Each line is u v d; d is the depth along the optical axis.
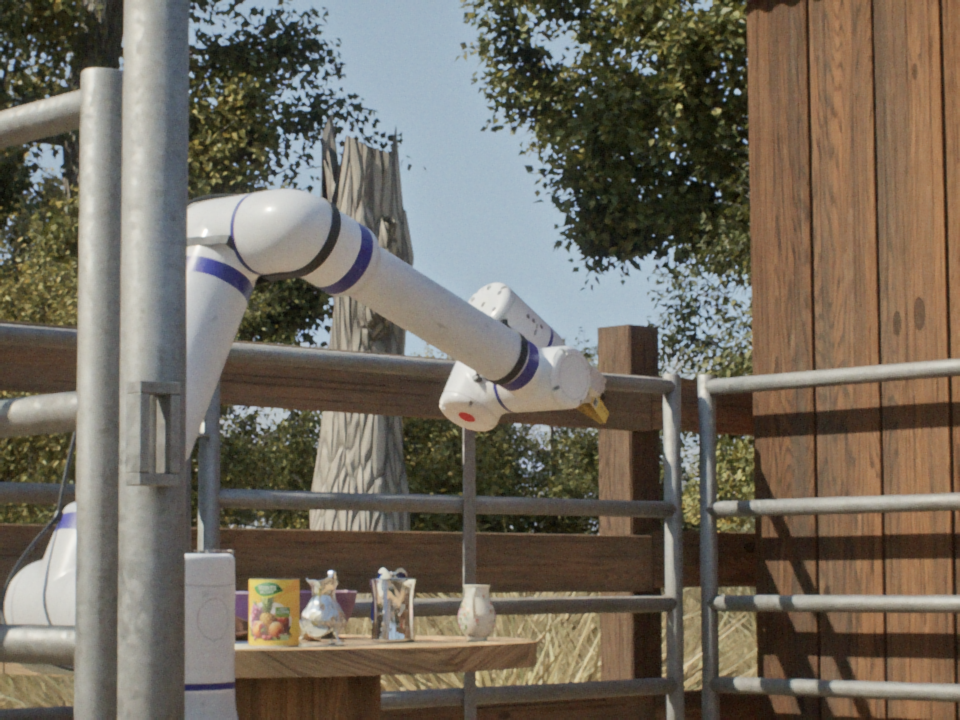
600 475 5.700
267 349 4.695
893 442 5.282
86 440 2.168
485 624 3.799
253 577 4.787
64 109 2.231
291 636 3.509
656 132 42.167
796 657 5.445
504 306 3.822
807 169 5.510
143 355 2.103
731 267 26.852
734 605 5.456
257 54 34.839
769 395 5.552
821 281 5.461
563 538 5.418
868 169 5.381
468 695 4.995
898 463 5.268
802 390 5.481
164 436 2.083
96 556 2.156
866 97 5.398
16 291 20.499
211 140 33.486
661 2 33.752
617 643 5.625
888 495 5.178
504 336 3.623
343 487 15.459
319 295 33.424
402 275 3.459
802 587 5.445
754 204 5.621
